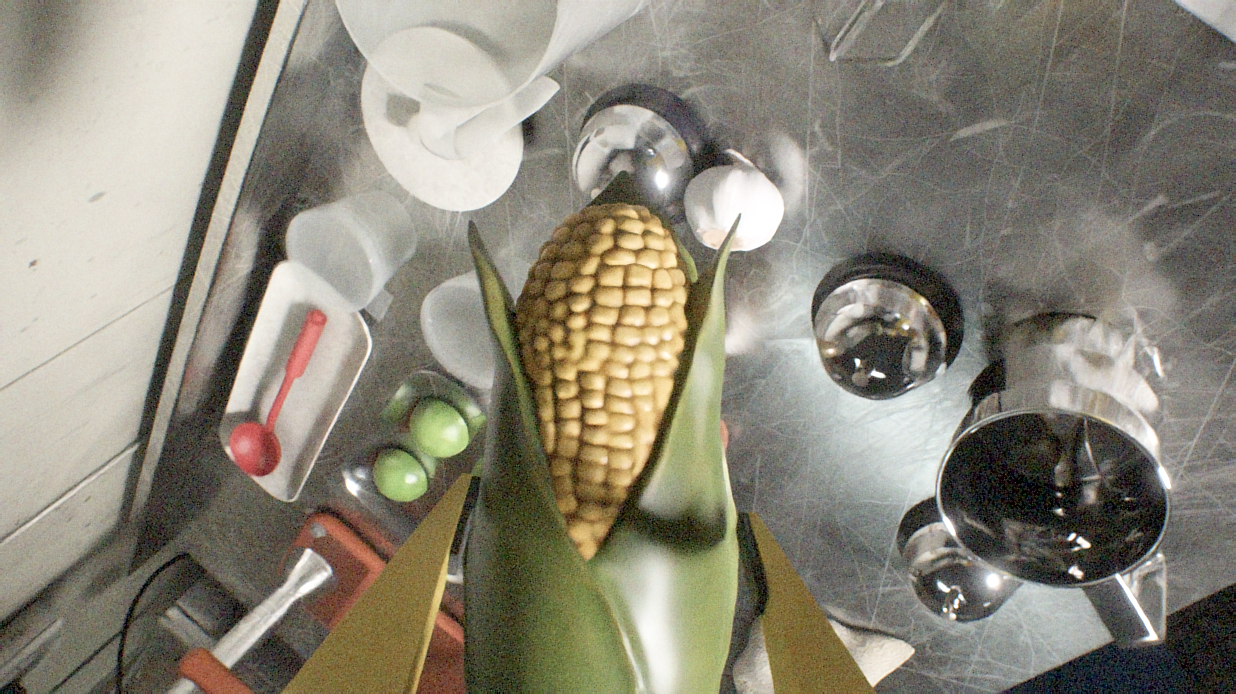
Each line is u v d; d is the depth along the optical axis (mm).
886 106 447
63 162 472
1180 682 1473
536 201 573
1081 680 1345
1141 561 400
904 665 629
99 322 632
